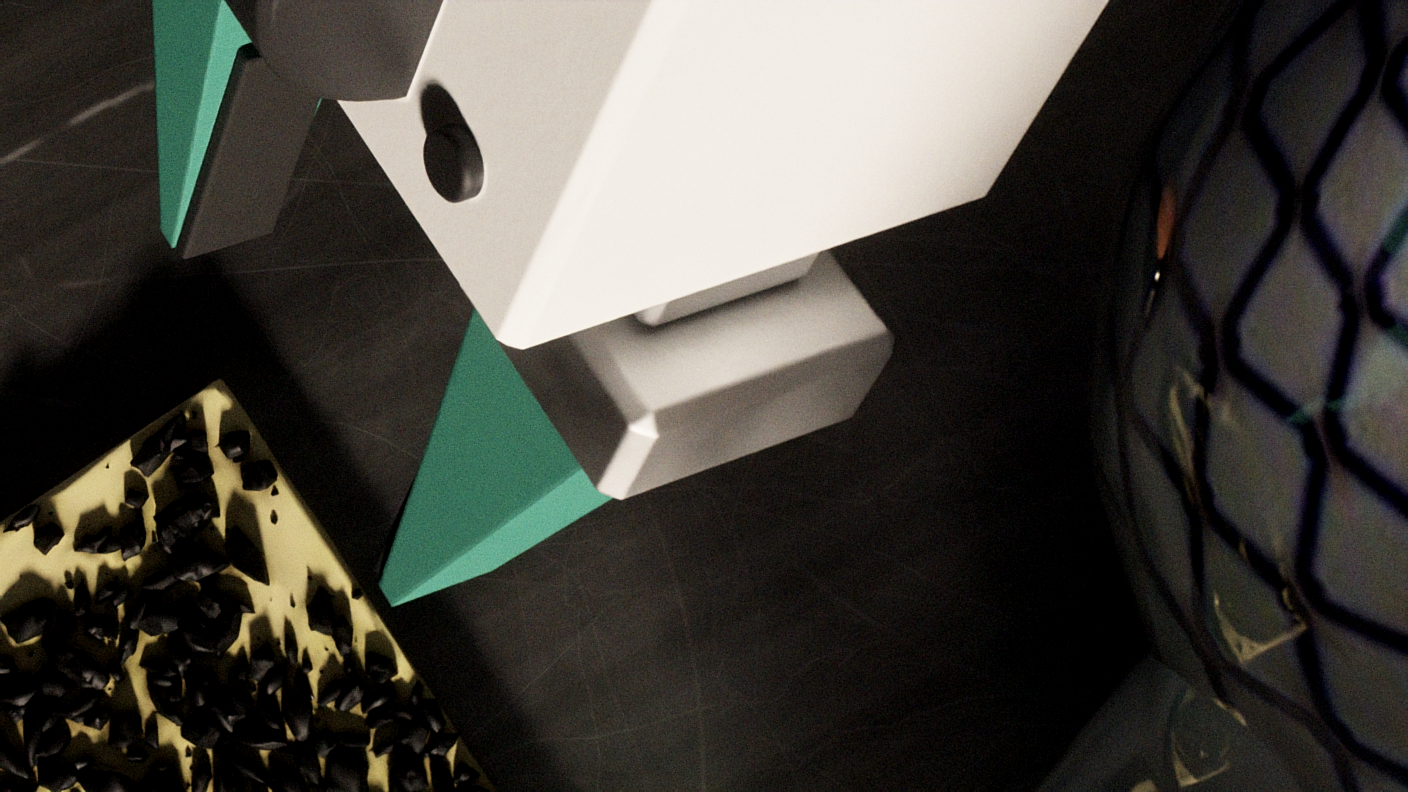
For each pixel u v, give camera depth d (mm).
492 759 420
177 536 424
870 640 413
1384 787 271
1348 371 256
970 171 257
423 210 250
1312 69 267
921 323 420
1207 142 281
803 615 415
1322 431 260
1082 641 408
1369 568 258
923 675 411
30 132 450
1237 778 296
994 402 416
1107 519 320
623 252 239
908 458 417
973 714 409
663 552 421
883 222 257
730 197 240
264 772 417
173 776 419
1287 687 276
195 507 424
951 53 238
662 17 215
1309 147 264
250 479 424
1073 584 410
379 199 438
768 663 415
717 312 259
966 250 421
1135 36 422
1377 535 256
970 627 411
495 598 424
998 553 412
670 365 254
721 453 261
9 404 442
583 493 284
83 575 428
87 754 423
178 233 335
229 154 323
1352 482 258
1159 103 420
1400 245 249
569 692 419
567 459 268
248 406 436
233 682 421
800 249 254
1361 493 257
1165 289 285
